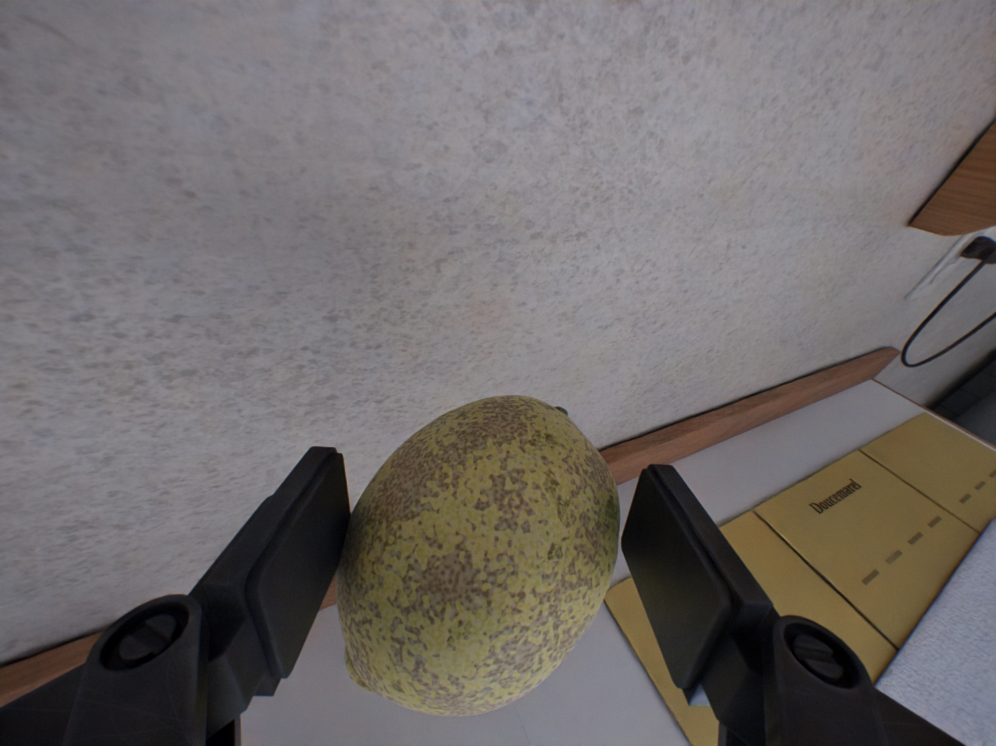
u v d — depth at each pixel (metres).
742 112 0.189
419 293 0.174
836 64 0.196
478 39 0.123
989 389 1.688
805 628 0.061
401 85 0.122
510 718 0.253
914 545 0.385
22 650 0.207
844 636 0.309
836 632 0.311
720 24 0.156
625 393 0.326
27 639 0.203
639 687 0.274
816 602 0.329
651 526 0.089
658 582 0.084
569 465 0.093
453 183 0.149
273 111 0.112
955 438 0.531
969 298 0.676
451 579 0.078
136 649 0.050
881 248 0.369
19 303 0.115
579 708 0.261
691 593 0.071
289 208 0.130
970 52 0.238
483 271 0.182
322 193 0.131
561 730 0.251
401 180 0.140
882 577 0.354
